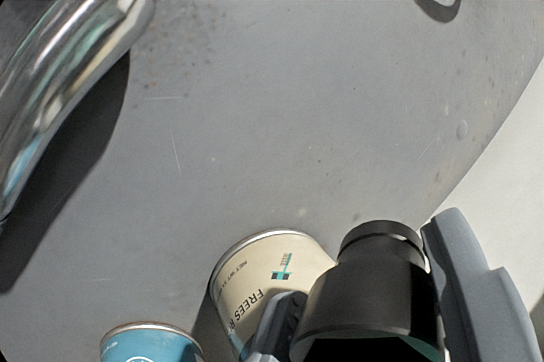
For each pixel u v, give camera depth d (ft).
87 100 0.287
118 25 0.193
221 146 0.386
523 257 0.482
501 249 0.532
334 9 0.374
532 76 0.722
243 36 0.342
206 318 0.486
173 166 0.367
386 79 0.456
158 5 0.282
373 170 0.517
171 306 0.445
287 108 0.405
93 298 0.376
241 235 0.451
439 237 0.178
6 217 0.223
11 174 0.191
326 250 0.542
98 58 0.203
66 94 0.199
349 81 0.429
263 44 0.356
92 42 0.186
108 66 0.226
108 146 0.319
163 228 0.391
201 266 0.441
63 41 0.167
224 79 0.354
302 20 0.363
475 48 0.530
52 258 0.325
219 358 0.545
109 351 0.368
